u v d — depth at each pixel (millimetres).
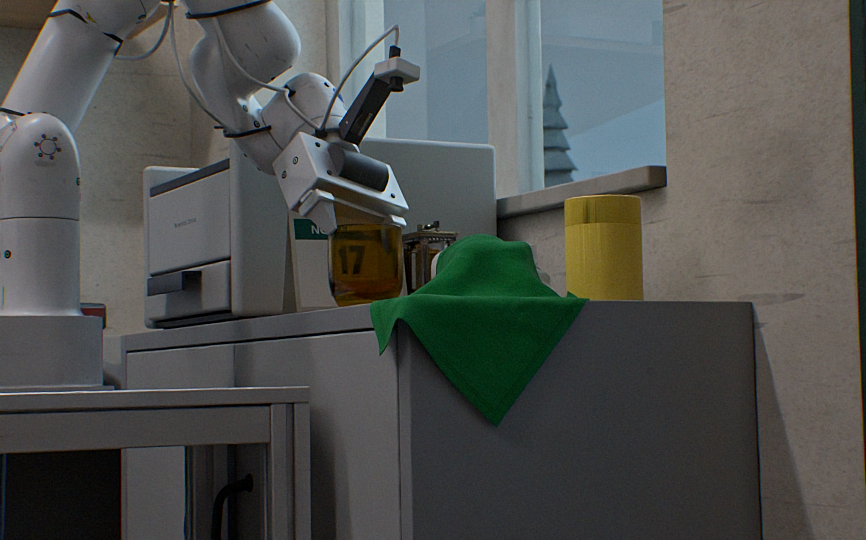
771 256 1585
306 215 1611
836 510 1500
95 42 1711
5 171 1562
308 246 1740
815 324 1527
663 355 1549
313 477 1602
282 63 1697
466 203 1988
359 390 1506
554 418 1483
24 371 1518
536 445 1472
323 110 1693
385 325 1432
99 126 3082
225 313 1899
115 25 1650
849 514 1485
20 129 1564
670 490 1542
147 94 3133
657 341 1546
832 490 1505
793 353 1555
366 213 1661
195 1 1670
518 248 1575
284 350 1675
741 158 1629
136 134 3117
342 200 1638
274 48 1684
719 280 1658
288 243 1760
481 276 1556
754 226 1609
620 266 1586
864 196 1466
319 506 1587
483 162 2004
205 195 1937
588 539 1493
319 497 1588
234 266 1845
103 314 2673
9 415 1415
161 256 2088
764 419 1592
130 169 3106
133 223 3102
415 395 1414
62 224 1567
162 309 2069
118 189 3092
